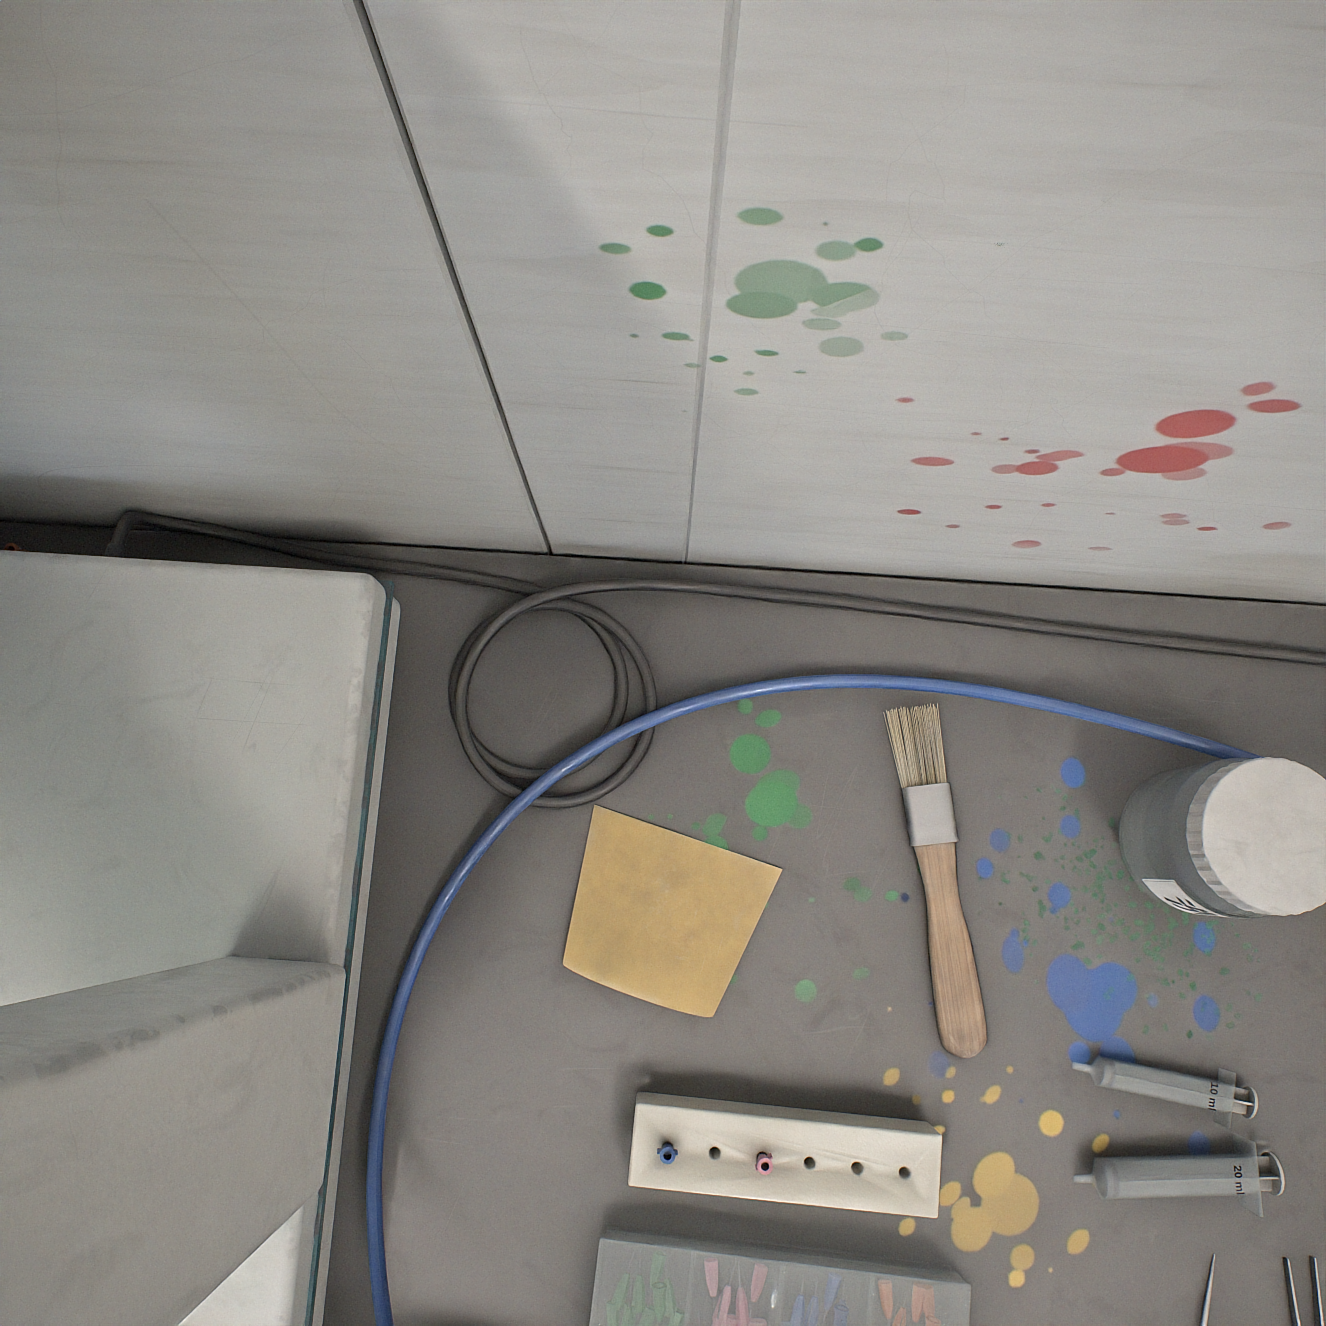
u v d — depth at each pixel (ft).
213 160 0.937
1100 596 2.054
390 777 1.992
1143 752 2.000
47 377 1.419
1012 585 2.064
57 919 1.673
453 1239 1.849
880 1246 1.847
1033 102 0.801
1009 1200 1.861
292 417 1.502
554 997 1.921
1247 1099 1.863
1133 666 2.030
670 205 0.959
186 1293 1.123
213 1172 1.176
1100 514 1.671
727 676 2.026
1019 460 1.481
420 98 0.842
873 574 2.090
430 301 1.157
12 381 1.439
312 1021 1.493
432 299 1.152
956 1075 1.898
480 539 2.032
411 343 1.257
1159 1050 1.905
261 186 0.970
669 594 2.054
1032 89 0.788
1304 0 0.691
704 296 1.114
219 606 1.763
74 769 1.715
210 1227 1.176
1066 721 2.011
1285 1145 1.876
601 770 1.994
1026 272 1.026
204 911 1.676
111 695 1.737
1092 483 1.546
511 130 0.873
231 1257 1.244
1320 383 1.202
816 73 0.788
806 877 1.959
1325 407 1.259
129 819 1.701
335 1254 1.844
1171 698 2.019
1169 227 0.940
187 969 1.455
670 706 1.963
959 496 1.636
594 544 2.015
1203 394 1.249
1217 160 0.850
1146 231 0.948
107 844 1.694
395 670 2.028
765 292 1.088
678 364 1.265
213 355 1.322
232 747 1.722
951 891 1.917
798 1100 1.890
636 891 1.943
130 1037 0.979
